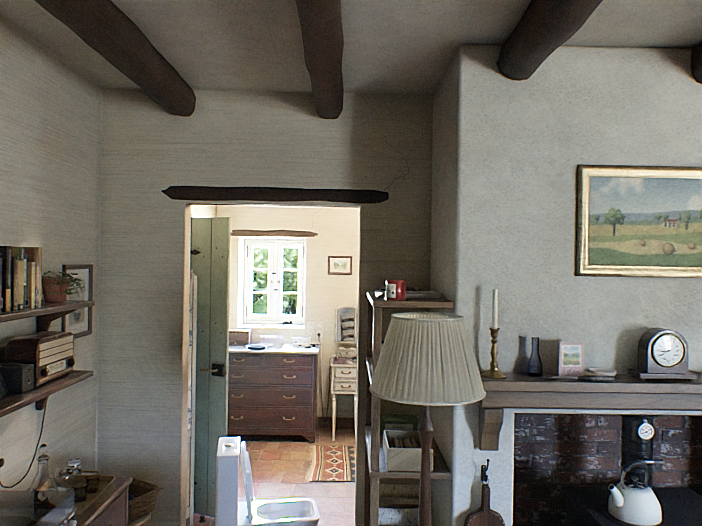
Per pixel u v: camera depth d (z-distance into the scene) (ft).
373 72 9.280
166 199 10.357
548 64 7.963
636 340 7.981
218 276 12.491
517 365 7.962
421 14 7.074
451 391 5.506
